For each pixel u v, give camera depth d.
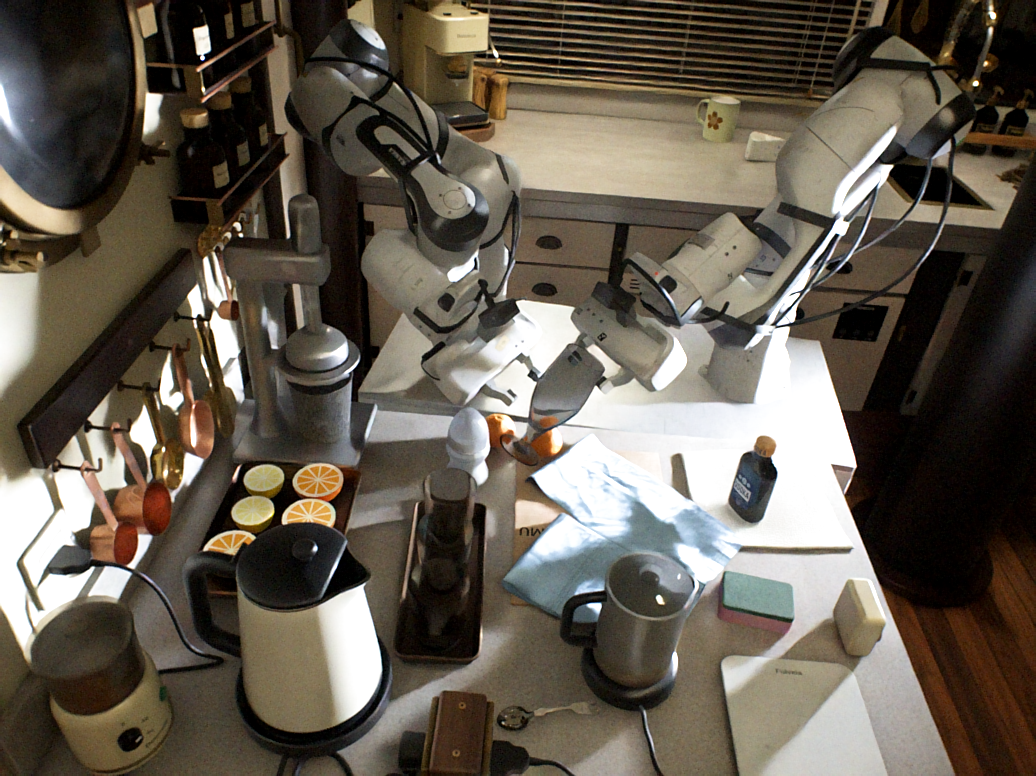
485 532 1.117
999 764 1.775
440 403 1.483
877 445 2.500
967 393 1.876
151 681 0.807
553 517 1.177
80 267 0.863
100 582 0.932
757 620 1.026
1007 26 4.590
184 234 1.116
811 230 1.104
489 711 0.810
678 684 0.959
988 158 2.513
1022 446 1.868
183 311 1.135
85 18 0.723
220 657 0.943
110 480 0.967
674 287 1.071
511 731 0.896
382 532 1.138
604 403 1.513
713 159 2.319
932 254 2.099
